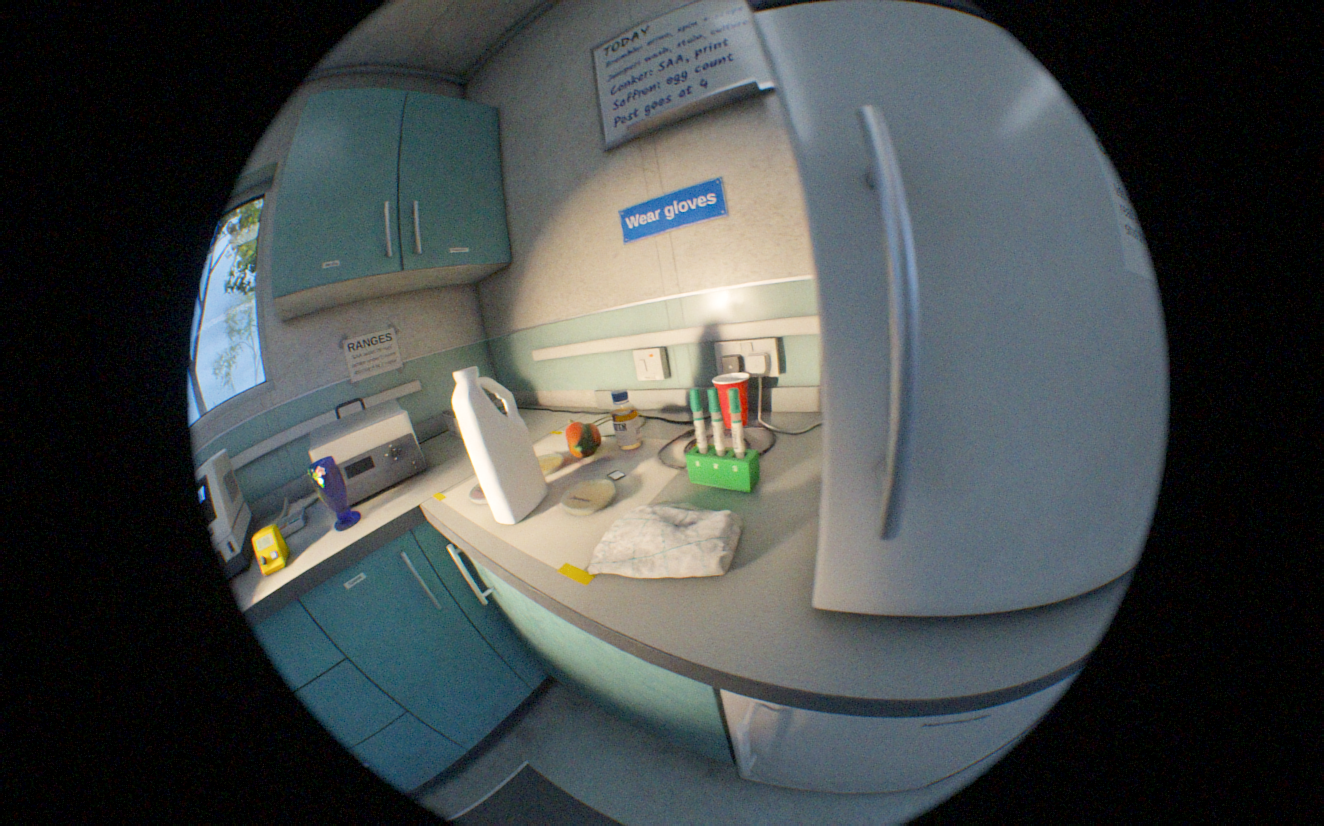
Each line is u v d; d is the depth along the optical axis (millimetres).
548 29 646
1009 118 67
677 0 470
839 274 149
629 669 378
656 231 752
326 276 483
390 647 391
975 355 125
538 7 588
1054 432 105
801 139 132
